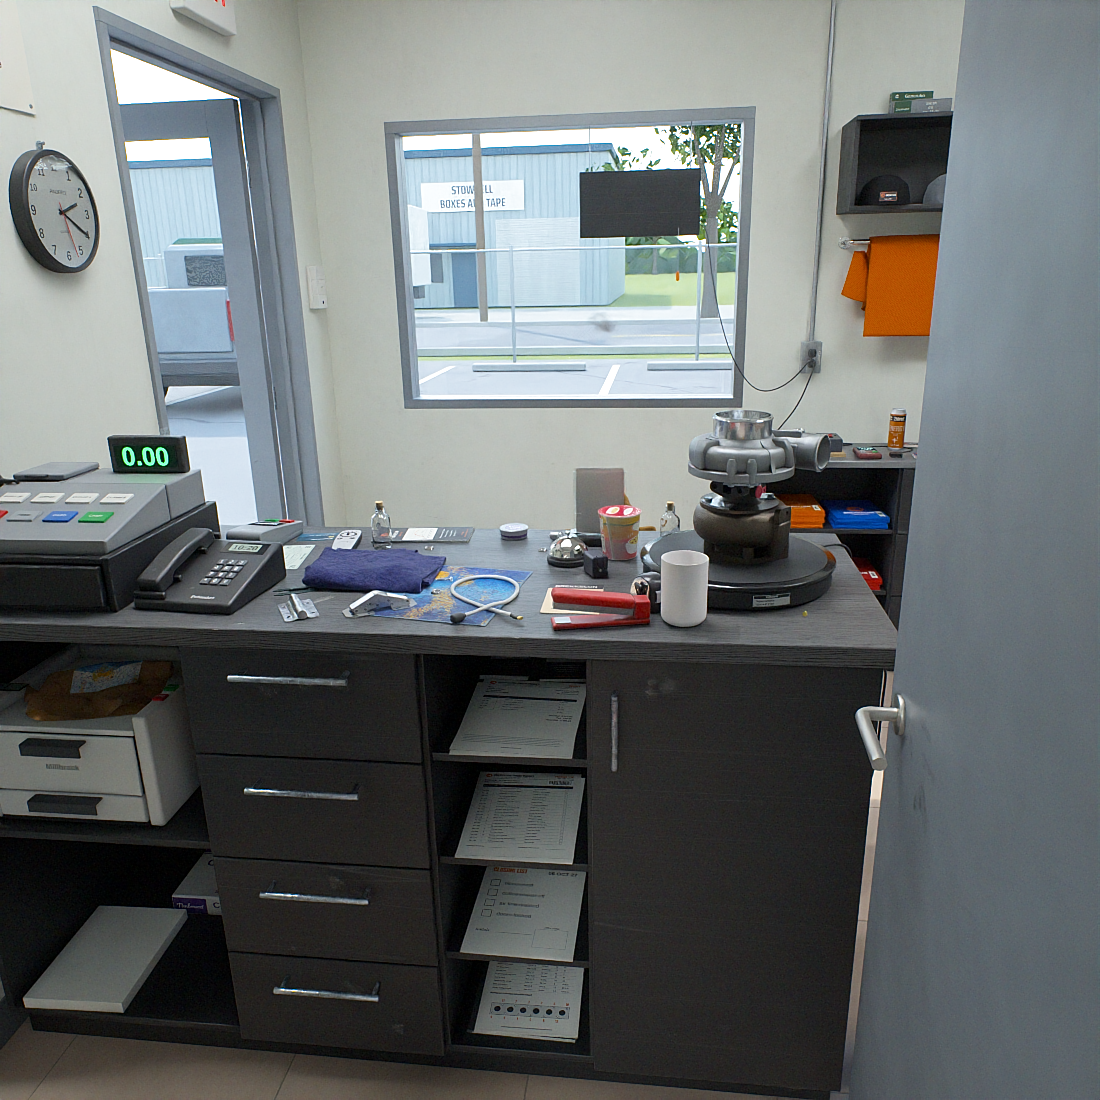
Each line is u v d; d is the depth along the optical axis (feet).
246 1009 5.715
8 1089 5.828
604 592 4.707
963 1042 2.799
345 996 5.405
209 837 5.328
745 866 4.933
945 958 3.011
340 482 12.520
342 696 4.916
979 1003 2.662
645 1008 5.319
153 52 8.012
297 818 5.206
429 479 12.442
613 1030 5.400
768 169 10.722
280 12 10.331
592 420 11.912
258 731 5.053
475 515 12.524
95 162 7.015
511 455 12.194
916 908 3.394
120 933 6.585
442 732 5.290
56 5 6.538
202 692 5.018
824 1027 5.204
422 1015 5.553
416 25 10.701
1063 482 2.163
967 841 2.813
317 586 5.305
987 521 2.706
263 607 5.068
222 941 6.597
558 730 5.275
